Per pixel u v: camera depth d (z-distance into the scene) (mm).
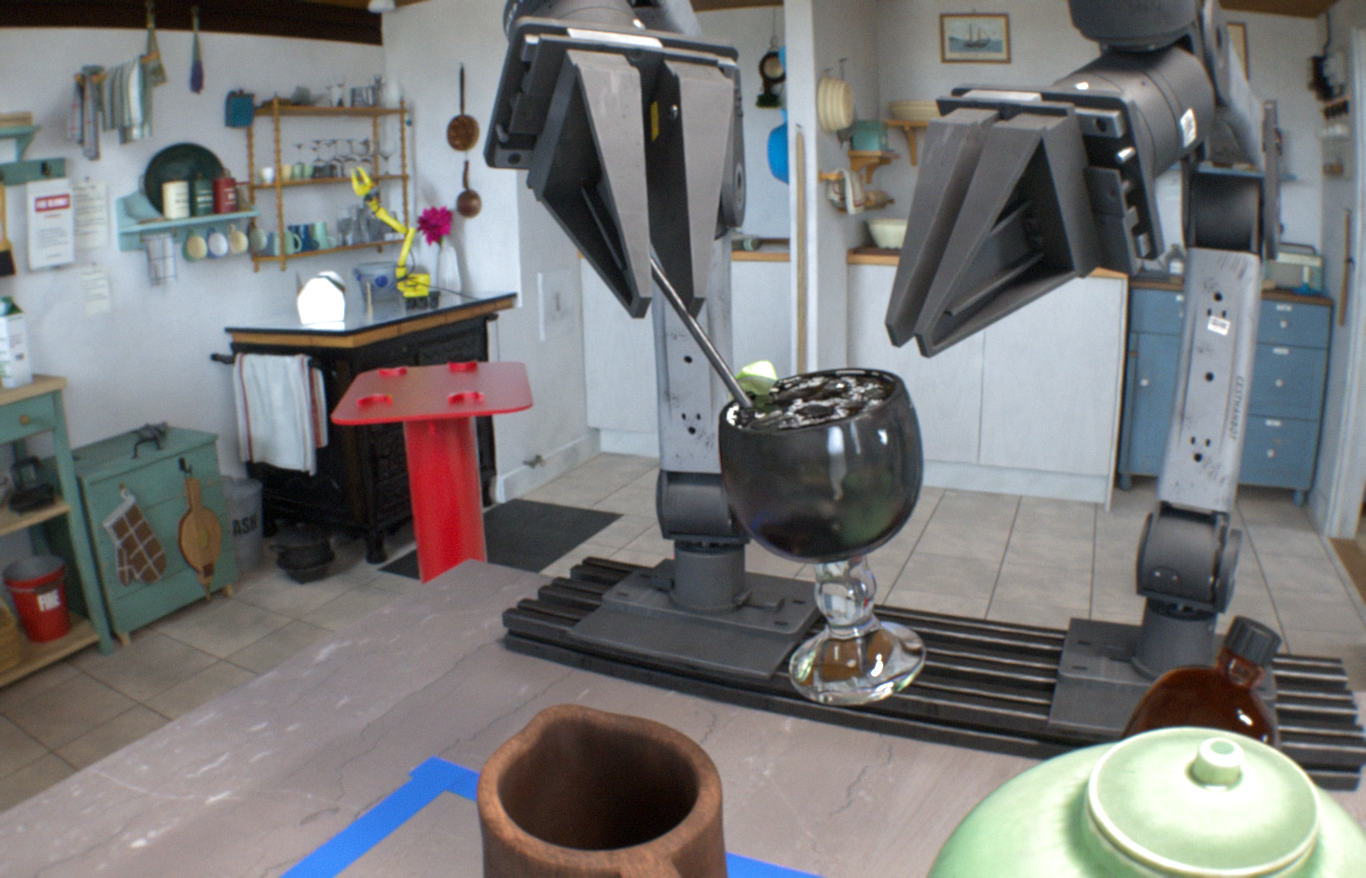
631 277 351
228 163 2987
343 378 2878
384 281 3495
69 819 573
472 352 3395
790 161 3100
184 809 610
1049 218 350
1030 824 298
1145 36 352
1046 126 327
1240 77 475
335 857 576
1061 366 3242
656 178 385
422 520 1934
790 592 895
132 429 2735
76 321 2495
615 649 827
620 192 348
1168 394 3305
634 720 437
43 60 2225
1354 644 2093
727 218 703
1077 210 346
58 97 2305
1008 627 808
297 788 653
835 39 3203
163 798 619
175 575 2523
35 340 2360
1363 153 2506
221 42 2859
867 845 590
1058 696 674
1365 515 3010
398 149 3715
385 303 3432
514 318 3594
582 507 3548
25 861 514
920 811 622
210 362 3025
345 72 3447
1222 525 608
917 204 372
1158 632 655
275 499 3161
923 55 3731
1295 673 663
